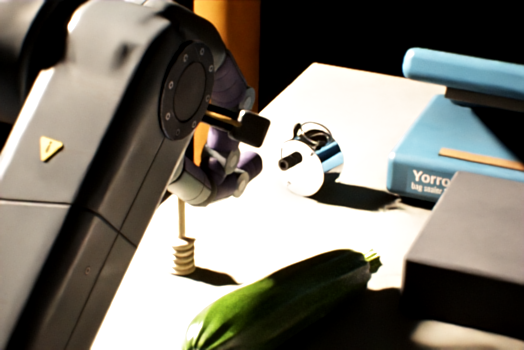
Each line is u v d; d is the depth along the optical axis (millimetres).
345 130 1135
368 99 1204
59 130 545
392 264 917
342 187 1030
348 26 3049
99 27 558
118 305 856
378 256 875
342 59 2836
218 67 747
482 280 822
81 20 563
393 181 997
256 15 1484
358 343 821
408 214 990
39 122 549
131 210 559
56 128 546
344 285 838
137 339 818
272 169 1057
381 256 928
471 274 824
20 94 570
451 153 986
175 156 582
